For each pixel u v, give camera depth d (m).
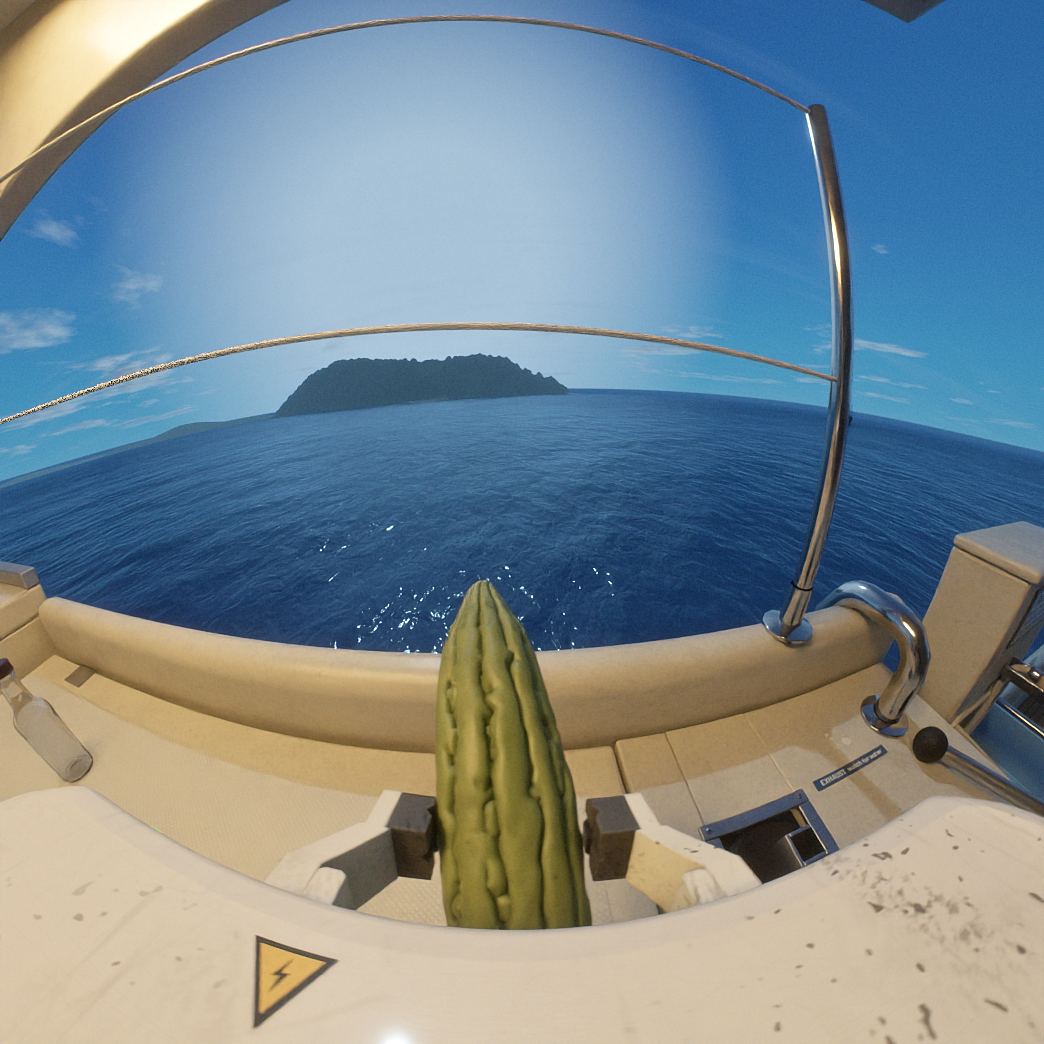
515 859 0.054
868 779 0.198
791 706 0.329
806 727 0.292
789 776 0.241
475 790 0.066
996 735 0.313
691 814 0.235
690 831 0.218
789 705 0.331
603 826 0.060
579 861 0.058
